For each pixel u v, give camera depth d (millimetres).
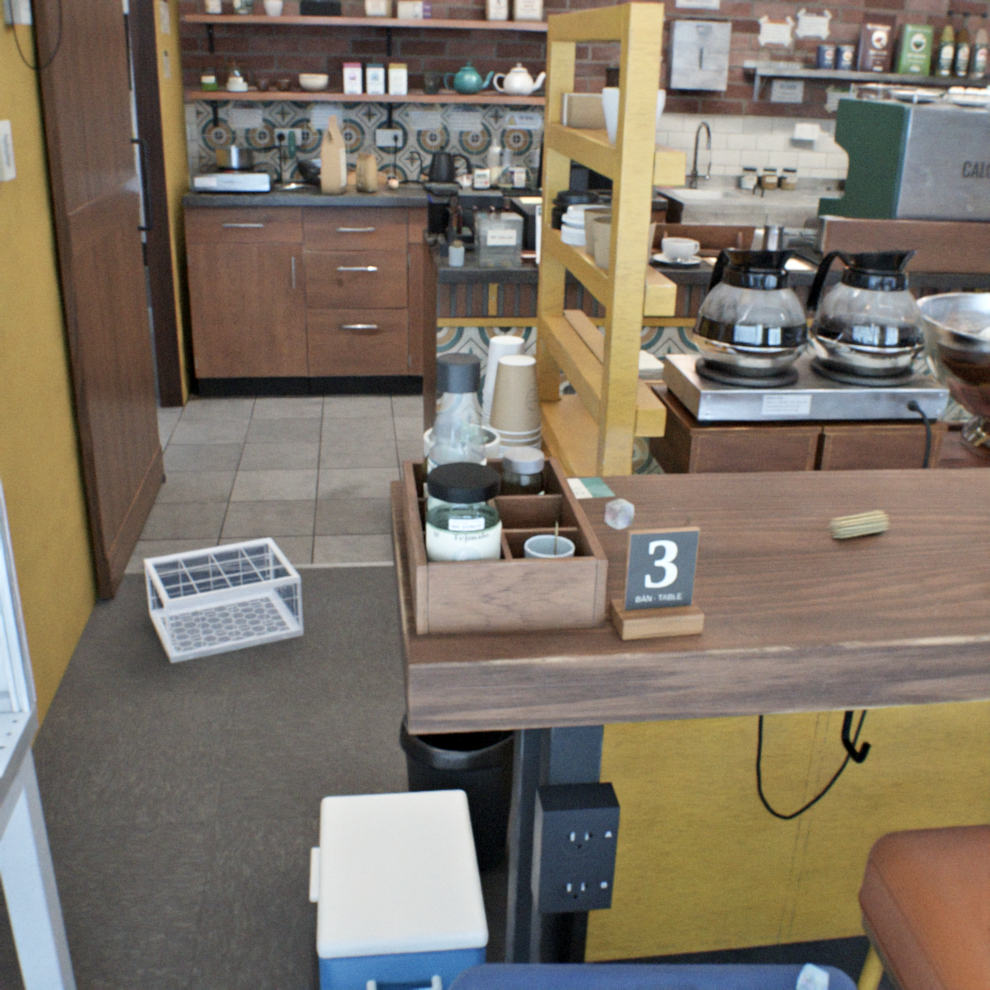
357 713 2635
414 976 1652
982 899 1034
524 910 1277
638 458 3384
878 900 1114
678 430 1557
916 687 914
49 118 2611
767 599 958
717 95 5216
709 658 875
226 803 2305
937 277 3217
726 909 1768
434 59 4996
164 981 1851
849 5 5126
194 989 1838
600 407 1443
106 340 3120
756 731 1636
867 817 1732
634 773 1636
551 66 1735
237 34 4847
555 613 893
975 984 946
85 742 2488
